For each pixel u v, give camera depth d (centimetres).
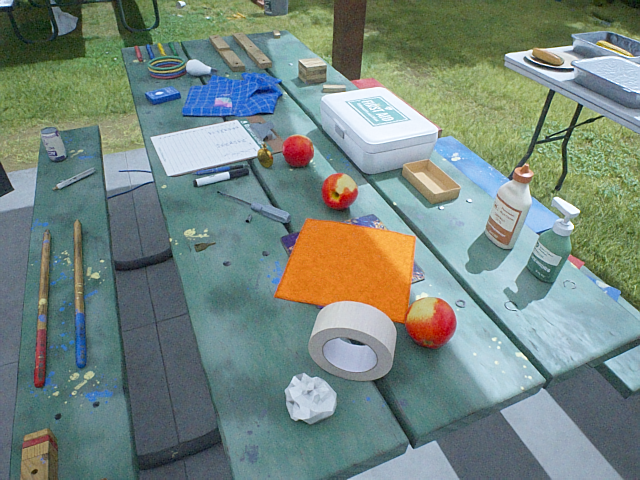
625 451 133.9
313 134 125.0
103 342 107.8
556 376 67.6
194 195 101.8
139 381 149.8
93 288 121.1
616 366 104.9
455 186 102.7
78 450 87.8
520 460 131.8
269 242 89.9
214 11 505.0
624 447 134.8
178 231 92.0
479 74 375.2
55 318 113.0
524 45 422.5
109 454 87.4
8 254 195.8
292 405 60.3
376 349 60.3
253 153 115.7
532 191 238.3
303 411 58.9
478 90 344.6
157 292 180.6
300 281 81.1
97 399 96.4
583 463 131.1
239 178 107.4
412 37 445.6
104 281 123.2
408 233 92.8
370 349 66.8
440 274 83.8
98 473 84.6
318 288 79.8
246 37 185.2
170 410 142.2
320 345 62.8
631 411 144.0
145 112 134.1
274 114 134.3
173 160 112.4
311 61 152.8
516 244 90.8
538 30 470.4
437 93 342.0
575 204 229.0
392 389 65.5
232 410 62.5
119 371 101.8
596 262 194.3
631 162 262.0
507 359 69.7
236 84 147.0
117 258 195.2
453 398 64.5
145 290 181.3
